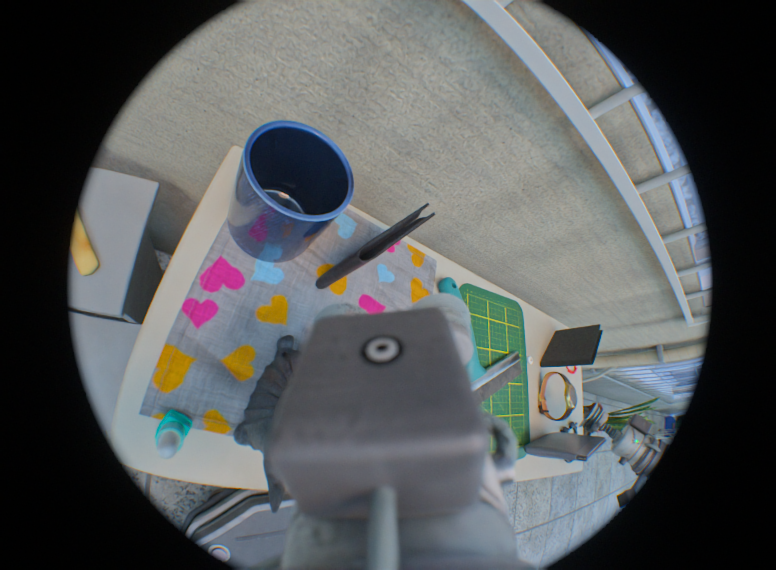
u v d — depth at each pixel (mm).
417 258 394
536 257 479
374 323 60
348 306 134
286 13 197
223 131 326
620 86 202
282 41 221
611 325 709
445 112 269
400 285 364
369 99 268
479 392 385
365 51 225
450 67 227
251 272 262
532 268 515
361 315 64
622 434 385
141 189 331
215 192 260
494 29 178
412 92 255
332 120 297
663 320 624
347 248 331
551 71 196
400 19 196
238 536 470
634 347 856
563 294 590
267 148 220
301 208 300
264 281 267
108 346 440
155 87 264
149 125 321
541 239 430
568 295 591
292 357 223
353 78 249
